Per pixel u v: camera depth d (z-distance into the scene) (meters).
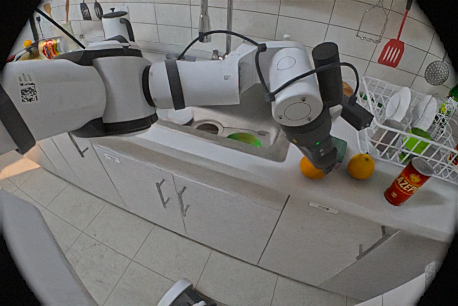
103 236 1.221
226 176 0.638
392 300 0.466
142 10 0.970
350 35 0.742
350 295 0.916
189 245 1.221
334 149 0.402
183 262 1.149
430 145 0.506
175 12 0.926
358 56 0.779
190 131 0.622
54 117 0.196
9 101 0.141
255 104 0.924
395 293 0.467
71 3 1.065
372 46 0.735
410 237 0.519
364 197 0.480
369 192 0.491
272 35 0.852
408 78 0.749
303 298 1.035
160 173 0.775
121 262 1.122
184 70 0.288
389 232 0.538
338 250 0.686
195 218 0.926
